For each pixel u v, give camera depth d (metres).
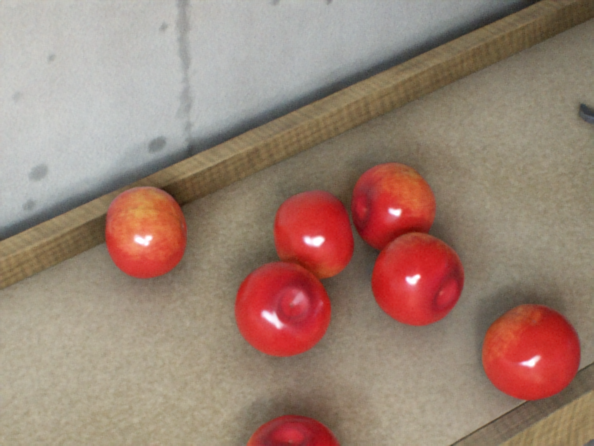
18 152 1.011
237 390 0.921
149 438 0.895
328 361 0.936
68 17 0.971
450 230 1.017
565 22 1.167
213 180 1.040
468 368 0.930
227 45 1.066
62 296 0.980
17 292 0.983
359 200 0.983
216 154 1.039
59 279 0.991
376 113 1.099
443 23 1.185
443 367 0.931
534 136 1.085
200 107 1.085
